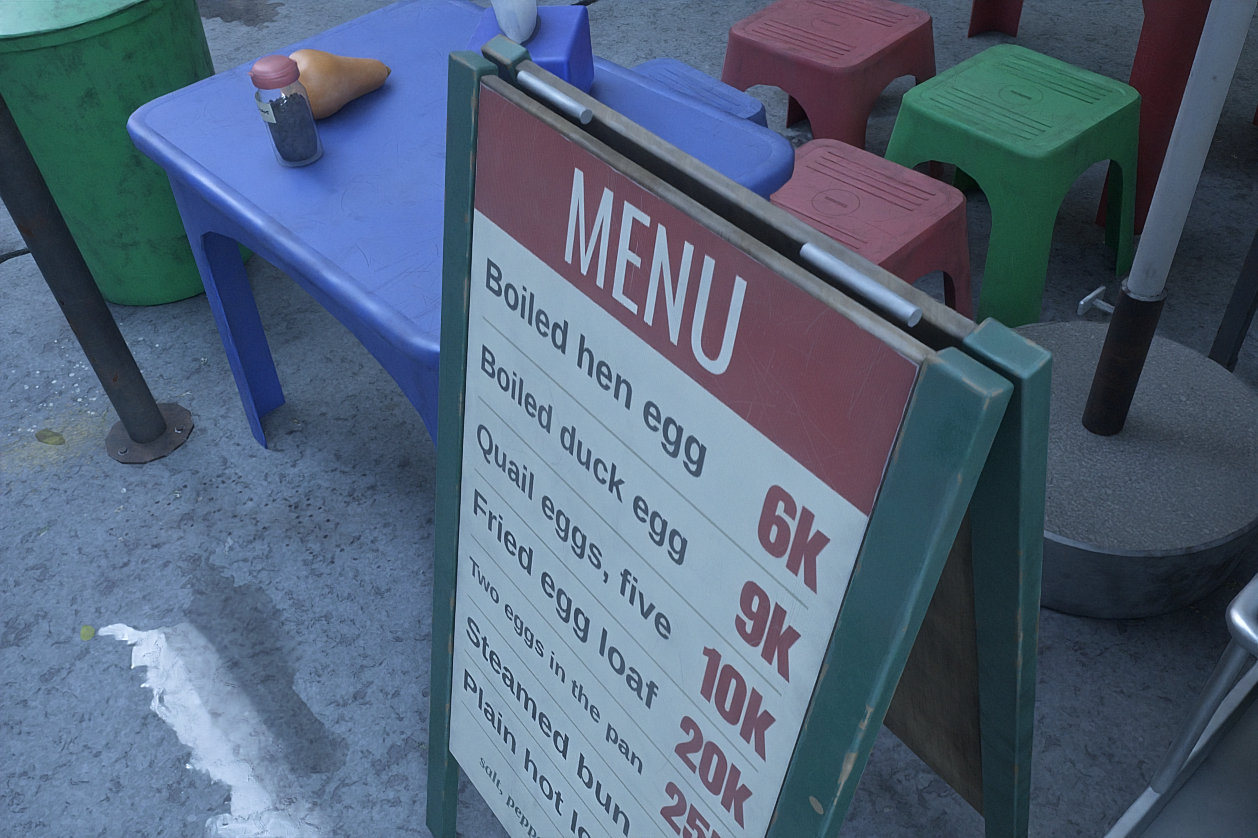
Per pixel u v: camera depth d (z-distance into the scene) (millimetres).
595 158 532
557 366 614
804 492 476
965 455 397
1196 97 905
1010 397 392
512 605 747
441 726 918
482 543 758
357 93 1110
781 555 500
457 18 1261
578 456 622
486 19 1059
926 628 666
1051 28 2115
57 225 1222
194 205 1144
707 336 500
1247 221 1619
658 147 531
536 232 593
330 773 1075
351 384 1500
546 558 687
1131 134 1411
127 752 1109
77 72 1387
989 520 490
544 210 581
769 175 970
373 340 942
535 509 681
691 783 619
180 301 1672
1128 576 1076
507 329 648
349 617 1211
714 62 2116
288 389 1502
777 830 558
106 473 1408
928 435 408
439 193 987
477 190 632
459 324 691
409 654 1170
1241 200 1658
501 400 678
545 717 753
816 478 467
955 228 1255
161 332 1618
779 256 459
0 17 1349
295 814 1046
